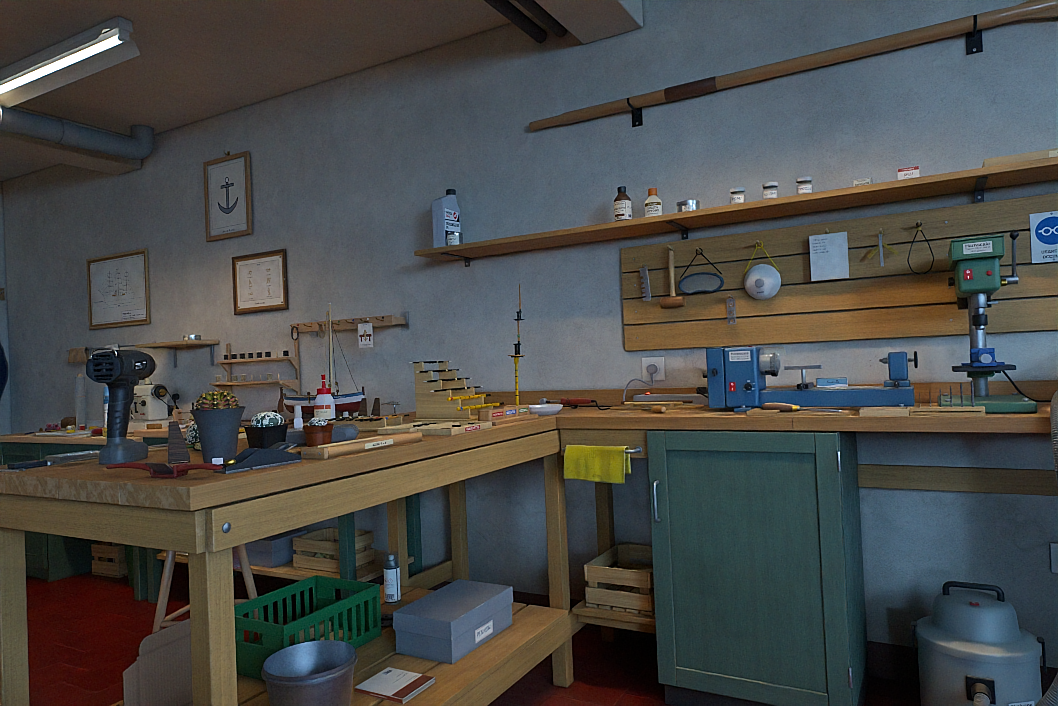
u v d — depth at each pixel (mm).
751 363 2083
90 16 2692
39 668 2613
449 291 3035
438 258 2952
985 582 2105
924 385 2157
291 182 3489
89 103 3528
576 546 2755
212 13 2702
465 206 2990
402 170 3152
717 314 2458
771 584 1926
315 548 2885
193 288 3862
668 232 2561
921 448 2180
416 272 3120
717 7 2467
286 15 2738
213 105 3614
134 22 2748
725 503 1983
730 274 2435
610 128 2666
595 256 2702
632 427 2107
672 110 2549
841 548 1833
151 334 4047
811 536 1874
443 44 3035
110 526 1266
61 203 4474
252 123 3619
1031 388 2028
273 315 3562
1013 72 2058
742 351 2094
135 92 3414
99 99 3482
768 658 1932
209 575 1169
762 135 2398
